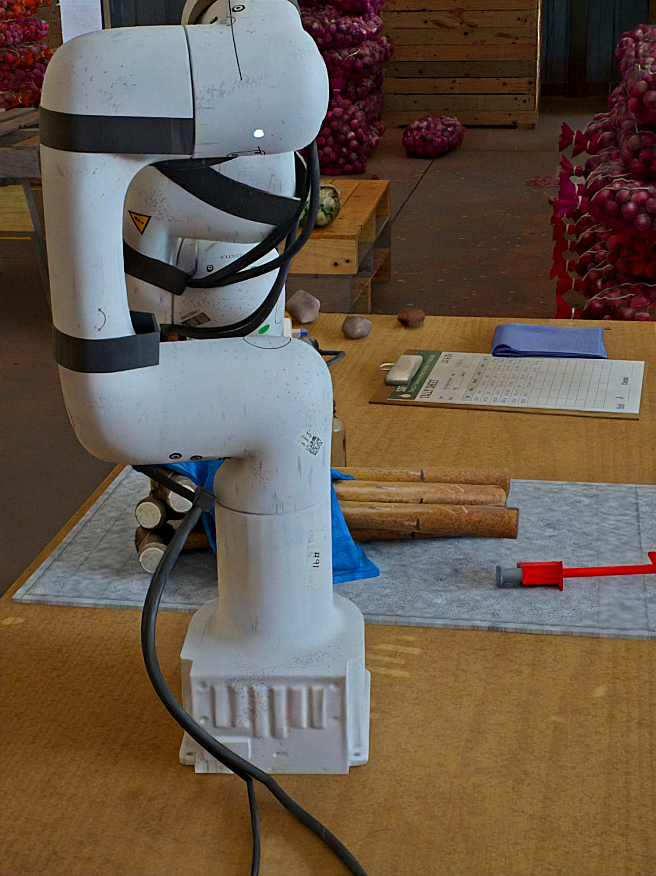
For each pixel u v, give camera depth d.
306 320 2.081
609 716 1.028
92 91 0.834
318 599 0.979
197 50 0.845
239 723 0.951
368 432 1.625
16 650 1.140
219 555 0.980
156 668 0.908
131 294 1.076
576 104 12.530
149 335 0.900
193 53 0.844
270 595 0.962
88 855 0.883
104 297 0.876
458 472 1.387
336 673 0.941
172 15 13.614
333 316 2.123
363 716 0.978
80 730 1.023
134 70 0.836
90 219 0.856
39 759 0.988
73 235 0.859
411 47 10.945
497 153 9.833
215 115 0.851
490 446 1.573
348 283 5.137
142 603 1.207
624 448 1.559
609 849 0.879
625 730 1.010
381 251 6.172
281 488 0.938
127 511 1.402
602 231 6.298
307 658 0.961
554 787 0.944
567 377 1.791
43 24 10.552
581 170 6.368
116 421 0.902
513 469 1.505
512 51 10.838
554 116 11.744
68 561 1.292
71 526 1.380
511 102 10.962
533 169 9.142
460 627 1.161
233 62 0.847
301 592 0.967
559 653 1.119
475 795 0.937
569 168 6.367
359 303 5.719
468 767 0.969
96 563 1.286
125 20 13.703
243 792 0.945
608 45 13.055
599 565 1.263
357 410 1.701
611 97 6.786
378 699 1.057
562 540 1.316
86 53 0.839
